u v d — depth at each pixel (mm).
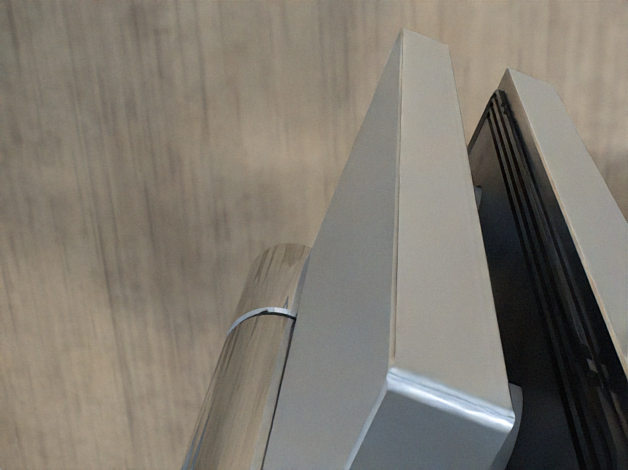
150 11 179
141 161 191
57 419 219
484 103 180
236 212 194
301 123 185
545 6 172
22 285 206
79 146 191
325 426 71
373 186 100
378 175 99
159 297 204
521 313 90
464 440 55
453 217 79
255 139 187
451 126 104
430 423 55
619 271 82
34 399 218
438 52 137
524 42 175
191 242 198
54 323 209
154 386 213
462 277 69
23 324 210
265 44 179
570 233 88
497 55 177
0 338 212
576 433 69
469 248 75
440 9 174
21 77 186
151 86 185
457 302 65
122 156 191
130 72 184
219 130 187
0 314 209
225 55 181
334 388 73
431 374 55
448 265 70
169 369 211
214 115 186
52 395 217
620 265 84
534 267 92
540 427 75
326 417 72
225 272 200
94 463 224
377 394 55
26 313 208
